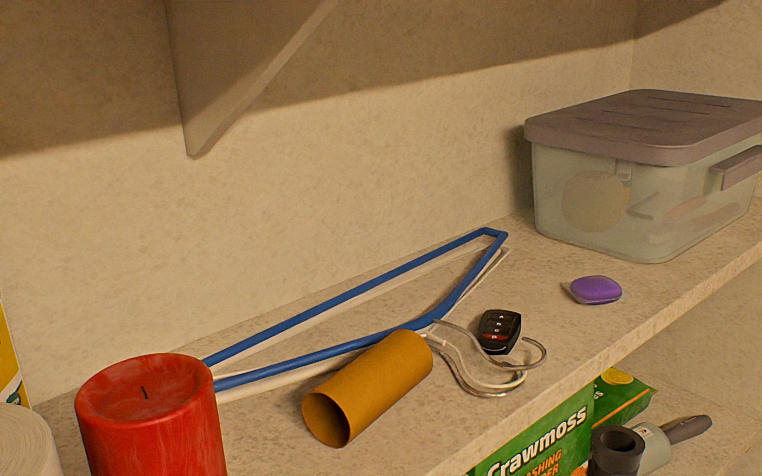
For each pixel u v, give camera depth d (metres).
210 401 0.357
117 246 0.527
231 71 0.460
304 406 0.463
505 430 0.484
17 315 0.490
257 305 0.634
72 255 0.505
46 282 0.498
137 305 0.552
